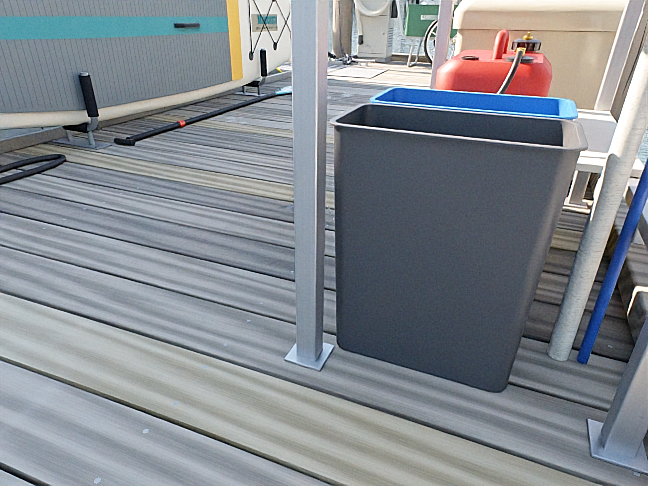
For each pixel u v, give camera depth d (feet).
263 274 3.644
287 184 5.452
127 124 7.847
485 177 2.017
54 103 5.942
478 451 2.207
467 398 2.502
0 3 5.176
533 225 2.032
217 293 3.353
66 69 6.006
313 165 2.162
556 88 4.997
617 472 2.138
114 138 6.725
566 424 2.368
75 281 3.466
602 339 2.977
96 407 2.408
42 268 3.625
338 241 2.477
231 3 8.885
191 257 3.869
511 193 2.006
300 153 2.162
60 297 3.279
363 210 2.320
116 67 6.705
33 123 5.823
